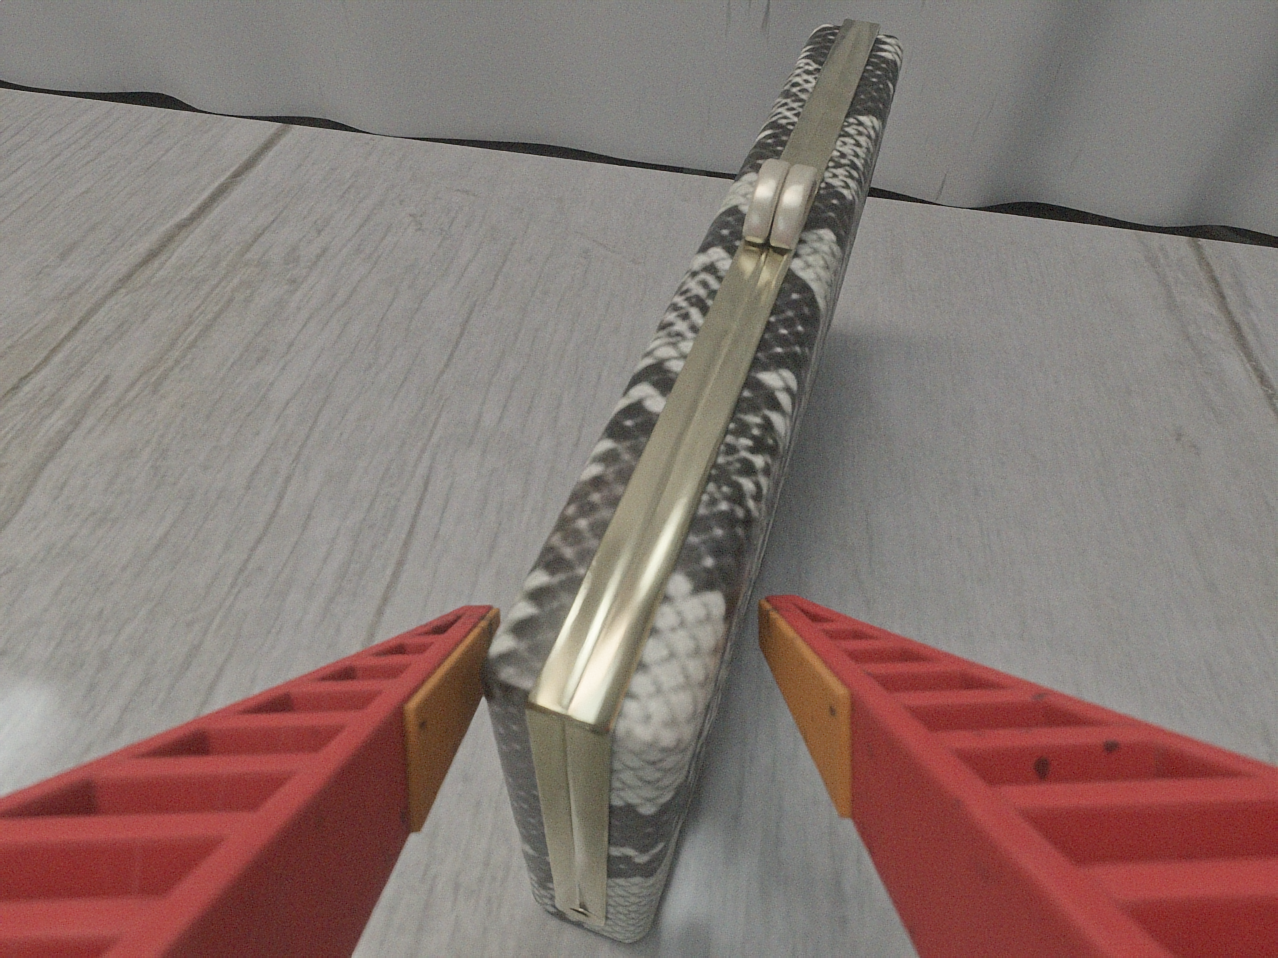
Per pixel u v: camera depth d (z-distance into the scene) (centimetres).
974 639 19.8
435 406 24.3
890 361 26.5
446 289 28.0
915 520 22.2
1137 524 22.4
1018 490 23.1
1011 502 22.8
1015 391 25.8
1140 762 5.2
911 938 5.2
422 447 23.2
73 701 17.9
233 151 33.4
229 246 29.1
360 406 24.2
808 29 29.6
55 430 23.0
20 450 22.5
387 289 27.9
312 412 23.9
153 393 24.1
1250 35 27.3
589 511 9.6
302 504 21.7
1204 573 21.4
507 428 23.8
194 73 34.3
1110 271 30.4
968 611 20.3
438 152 34.1
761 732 18.1
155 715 17.7
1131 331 28.1
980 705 6.0
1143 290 29.7
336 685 7.0
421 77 32.9
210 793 5.1
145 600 19.6
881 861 5.8
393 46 32.0
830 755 6.8
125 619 19.2
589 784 8.8
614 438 10.4
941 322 27.9
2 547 20.4
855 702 6.4
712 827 16.7
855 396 25.3
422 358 25.6
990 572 21.2
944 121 30.8
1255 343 27.9
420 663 7.6
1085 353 27.2
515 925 15.4
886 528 22.0
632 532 9.3
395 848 6.2
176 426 23.3
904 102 30.9
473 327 26.7
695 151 33.5
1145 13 27.8
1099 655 19.7
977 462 23.7
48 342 25.4
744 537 9.6
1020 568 21.3
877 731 5.8
